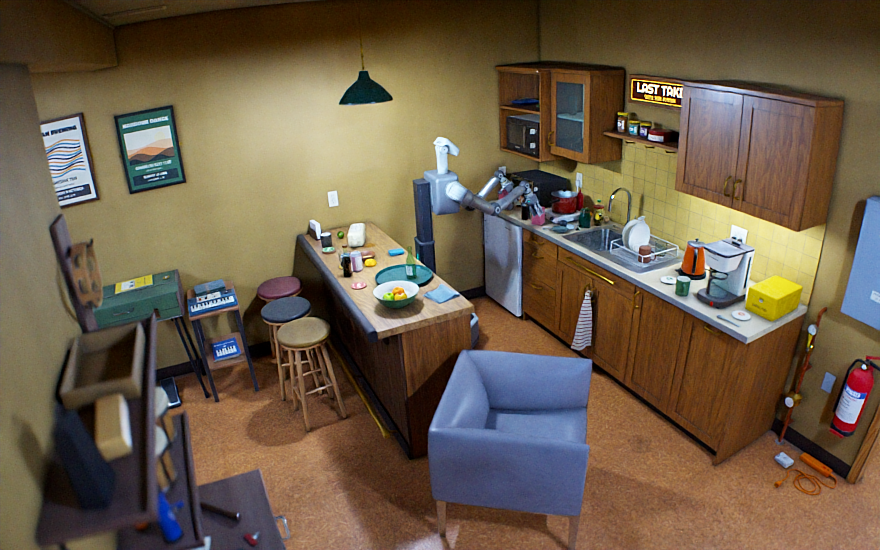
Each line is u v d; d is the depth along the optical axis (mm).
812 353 2728
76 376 1204
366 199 4199
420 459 3124
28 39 1176
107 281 3507
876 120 2095
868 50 2031
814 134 2166
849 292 2352
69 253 1409
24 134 1187
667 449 3049
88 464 814
